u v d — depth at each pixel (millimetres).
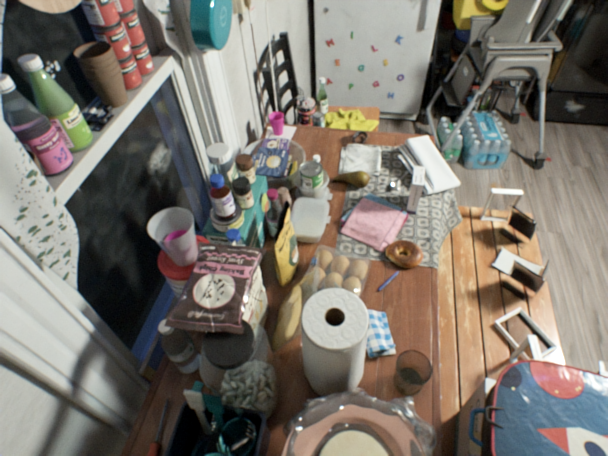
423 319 1074
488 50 2096
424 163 1399
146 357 1127
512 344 1339
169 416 936
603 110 2724
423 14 2368
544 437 785
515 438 785
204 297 765
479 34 2372
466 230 1680
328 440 767
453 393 1251
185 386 981
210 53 1199
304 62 2614
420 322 1068
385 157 1519
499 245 1622
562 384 851
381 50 2577
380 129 2958
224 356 715
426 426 901
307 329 766
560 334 1861
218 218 1043
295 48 2322
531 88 2972
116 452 979
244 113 1596
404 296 1122
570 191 2466
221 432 789
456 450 1114
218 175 964
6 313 607
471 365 1306
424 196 1375
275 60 1944
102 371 859
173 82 1152
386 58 2610
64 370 741
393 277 1155
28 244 653
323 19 2501
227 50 1359
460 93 2420
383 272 1177
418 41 2491
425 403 933
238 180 1059
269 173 1346
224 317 745
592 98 2677
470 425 881
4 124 574
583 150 2716
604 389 841
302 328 794
